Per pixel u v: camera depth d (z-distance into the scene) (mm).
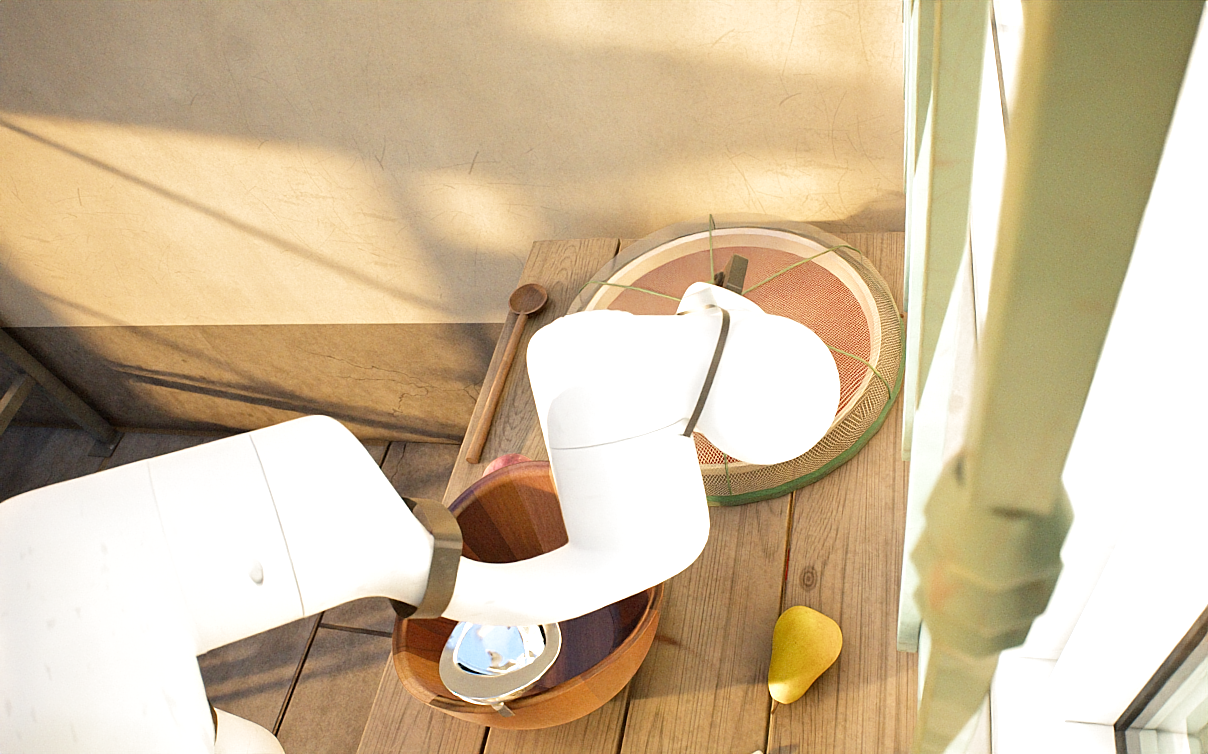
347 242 1577
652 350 413
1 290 1972
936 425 332
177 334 1967
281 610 350
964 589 133
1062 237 77
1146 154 69
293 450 354
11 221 1736
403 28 1177
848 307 1109
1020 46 72
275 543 337
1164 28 60
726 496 984
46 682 267
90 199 1623
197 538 325
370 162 1400
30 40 1320
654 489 419
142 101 1384
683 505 427
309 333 1850
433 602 373
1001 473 109
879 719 816
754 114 1178
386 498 361
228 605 333
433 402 1977
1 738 257
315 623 1904
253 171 1471
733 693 865
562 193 1372
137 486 330
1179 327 243
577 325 424
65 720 262
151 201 1592
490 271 1563
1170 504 253
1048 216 76
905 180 741
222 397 2174
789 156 1223
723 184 1290
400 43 1198
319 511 345
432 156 1362
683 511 427
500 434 1138
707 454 1028
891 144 1170
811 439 423
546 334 427
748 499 982
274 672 1852
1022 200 75
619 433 413
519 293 1268
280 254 1646
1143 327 246
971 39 204
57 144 1512
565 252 1320
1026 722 437
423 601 371
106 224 1679
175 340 1991
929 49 352
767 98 1153
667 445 422
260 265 1687
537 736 887
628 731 867
